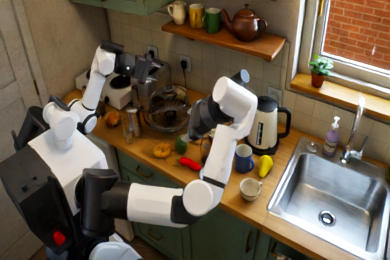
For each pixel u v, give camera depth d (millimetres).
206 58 1811
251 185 1329
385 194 1256
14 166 874
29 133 1040
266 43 1411
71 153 909
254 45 1402
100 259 1117
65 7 1893
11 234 1962
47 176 771
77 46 2054
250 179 1319
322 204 1449
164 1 1632
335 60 1487
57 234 886
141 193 786
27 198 782
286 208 1454
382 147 1357
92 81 1270
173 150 1576
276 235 1178
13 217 1948
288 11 1389
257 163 1463
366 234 1295
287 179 1367
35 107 1080
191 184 756
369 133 1372
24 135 1043
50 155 905
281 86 1576
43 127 1024
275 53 1348
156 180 1630
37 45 1796
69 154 906
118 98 1841
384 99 1350
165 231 1852
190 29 1590
